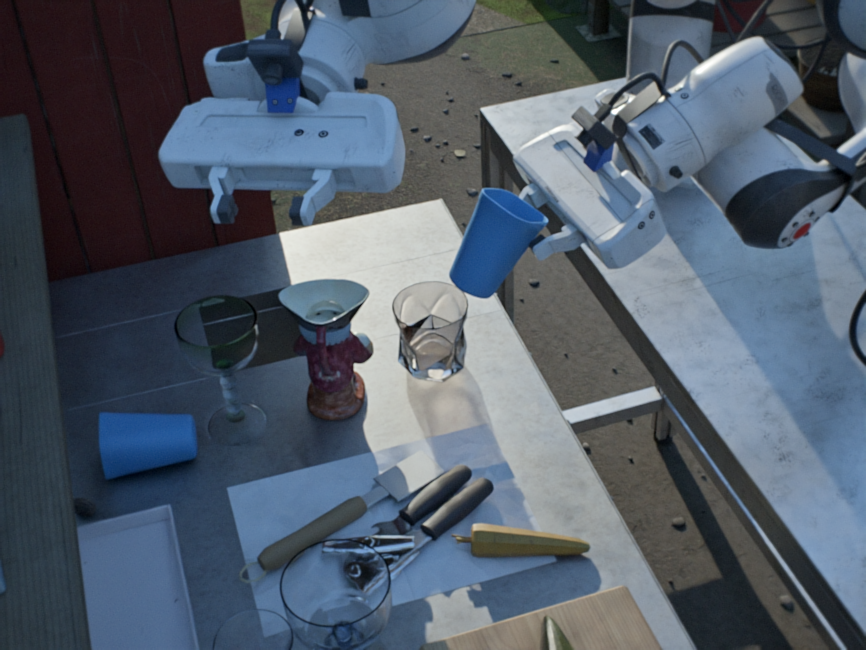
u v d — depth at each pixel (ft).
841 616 4.022
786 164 4.189
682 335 5.003
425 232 5.591
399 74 12.457
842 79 4.619
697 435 4.784
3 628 2.872
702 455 7.713
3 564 3.018
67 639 2.841
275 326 5.454
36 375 3.540
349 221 5.684
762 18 11.579
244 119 3.444
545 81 12.208
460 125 11.659
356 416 4.714
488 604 4.023
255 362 5.547
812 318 5.044
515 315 9.522
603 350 9.168
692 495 8.054
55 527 3.101
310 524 4.218
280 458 4.565
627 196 3.996
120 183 5.551
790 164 4.192
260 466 4.539
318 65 3.455
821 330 4.985
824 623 6.701
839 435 4.541
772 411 4.652
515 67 12.449
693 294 5.196
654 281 5.274
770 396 4.713
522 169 4.301
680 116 4.035
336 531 4.254
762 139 4.249
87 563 4.214
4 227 4.110
